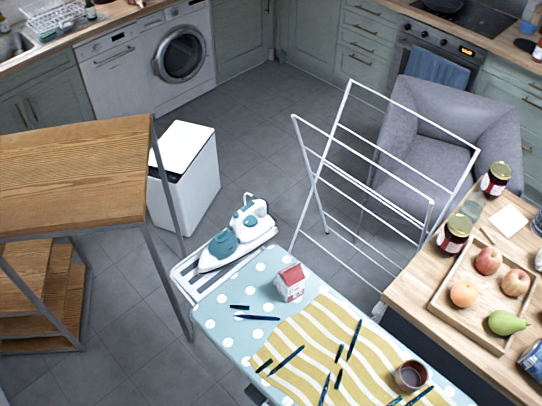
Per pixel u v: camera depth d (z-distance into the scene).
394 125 1.879
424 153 2.073
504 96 2.235
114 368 1.824
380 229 2.372
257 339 1.041
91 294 2.084
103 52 2.348
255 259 1.203
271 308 1.100
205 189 2.352
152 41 2.609
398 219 2.047
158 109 2.997
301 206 2.488
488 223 1.247
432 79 2.425
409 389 0.902
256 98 3.223
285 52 3.526
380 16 2.571
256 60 3.517
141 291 2.104
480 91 2.333
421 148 2.112
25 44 2.255
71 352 1.866
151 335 1.943
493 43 2.094
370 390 0.947
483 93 2.332
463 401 0.916
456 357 0.995
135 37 2.448
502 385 0.909
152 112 2.915
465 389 1.040
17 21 2.325
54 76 2.206
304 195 2.546
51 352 1.834
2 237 1.154
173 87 2.978
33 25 2.286
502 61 2.125
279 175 2.660
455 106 2.053
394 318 1.120
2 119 2.108
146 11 2.366
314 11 2.958
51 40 2.111
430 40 2.353
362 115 3.085
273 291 1.134
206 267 1.160
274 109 3.126
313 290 1.135
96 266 2.200
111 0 2.432
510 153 1.769
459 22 2.245
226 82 3.381
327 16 2.898
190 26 2.729
